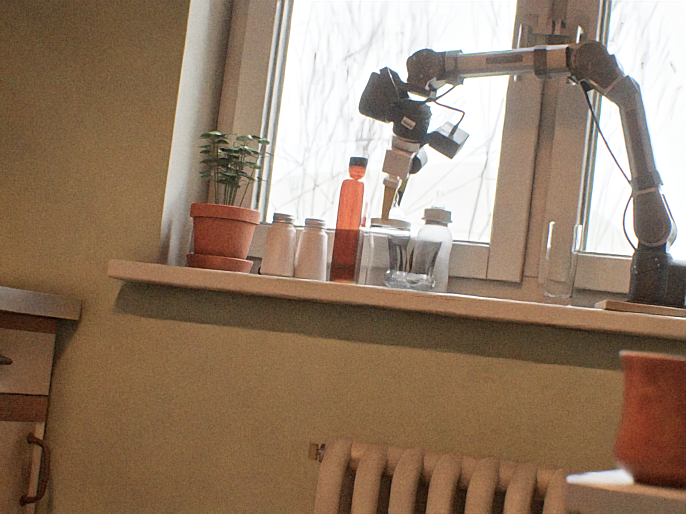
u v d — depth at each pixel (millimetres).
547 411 2672
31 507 2941
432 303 2652
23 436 2897
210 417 2874
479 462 2563
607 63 2639
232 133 3070
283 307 2847
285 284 2743
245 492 2839
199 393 2886
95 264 2981
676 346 2610
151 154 2963
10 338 2832
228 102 3106
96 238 2985
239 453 2849
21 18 3087
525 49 2707
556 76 2717
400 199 2867
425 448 2736
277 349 2844
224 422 2865
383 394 2770
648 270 2602
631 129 2639
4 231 3054
